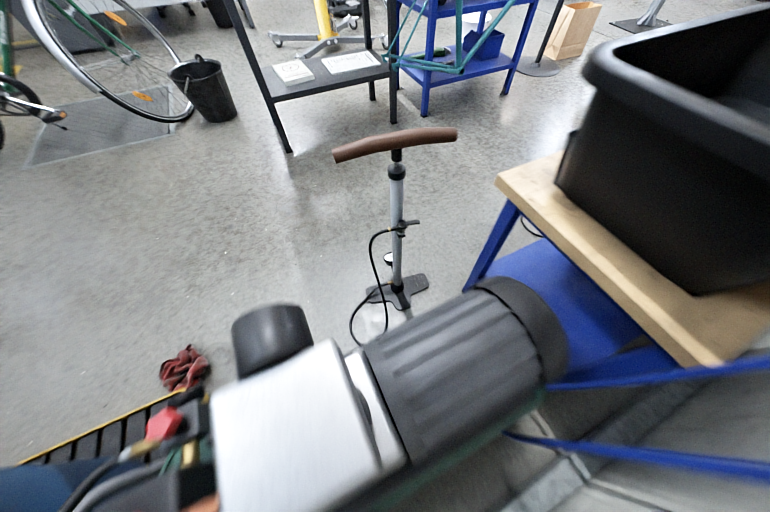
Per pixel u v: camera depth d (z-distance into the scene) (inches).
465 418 12.09
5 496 16.39
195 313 38.24
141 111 56.68
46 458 26.57
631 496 21.36
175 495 10.86
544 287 33.54
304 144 61.12
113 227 47.24
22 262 43.11
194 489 11.74
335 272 42.06
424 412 11.34
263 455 7.27
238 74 81.26
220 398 8.04
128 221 48.03
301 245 45.02
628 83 12.50
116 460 14.25
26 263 43.00
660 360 16.61
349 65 56.66
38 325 37.25
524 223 47.76
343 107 70.33
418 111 69.20
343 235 46.22
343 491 6.88
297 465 7.15
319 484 6.93
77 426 30.58
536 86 76.91
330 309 38.58
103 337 36.31
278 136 62.90
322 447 7.37
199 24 106.28
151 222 47.89
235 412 7.84
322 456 7.26
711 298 15.55
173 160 57.84
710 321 14.77
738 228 12.02
